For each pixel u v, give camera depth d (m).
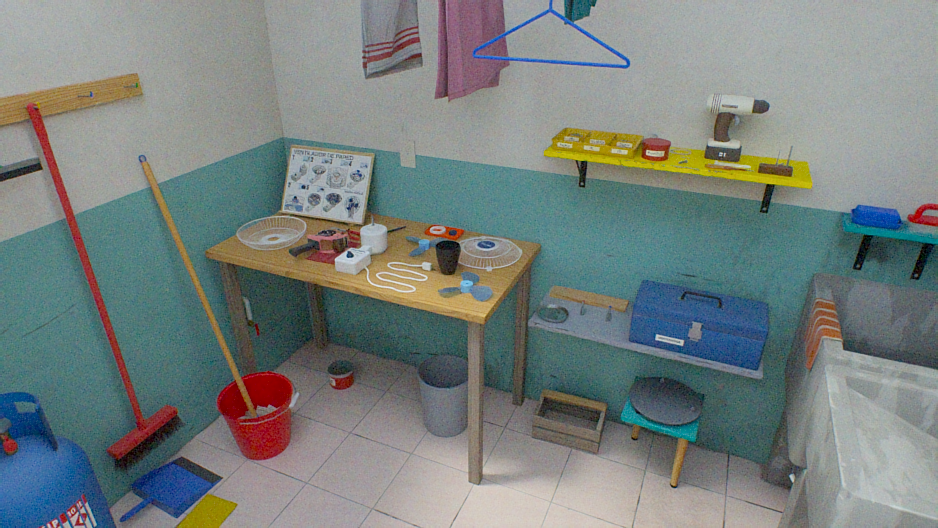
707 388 2.343
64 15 1.736
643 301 2.013
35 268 1.794
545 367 2.631
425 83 2.285
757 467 2.368
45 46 1.704
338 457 2.420
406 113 2.375
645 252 2.208
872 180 1.808
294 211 2.621
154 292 2.204
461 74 1.675
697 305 1.989
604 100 2.035
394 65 1.998
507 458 2.413
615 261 2.274
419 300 1.979
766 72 1.802
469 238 2.418
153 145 2.086
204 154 2.298
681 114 1.952
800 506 1.767
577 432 2.412
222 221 2.447
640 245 2.205
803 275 2.010
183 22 2.104
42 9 1.679
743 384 2.272
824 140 1.815
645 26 1.885
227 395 2.418
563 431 2.436
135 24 1.941
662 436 2.522
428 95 2.301
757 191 1.957
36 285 1.806
